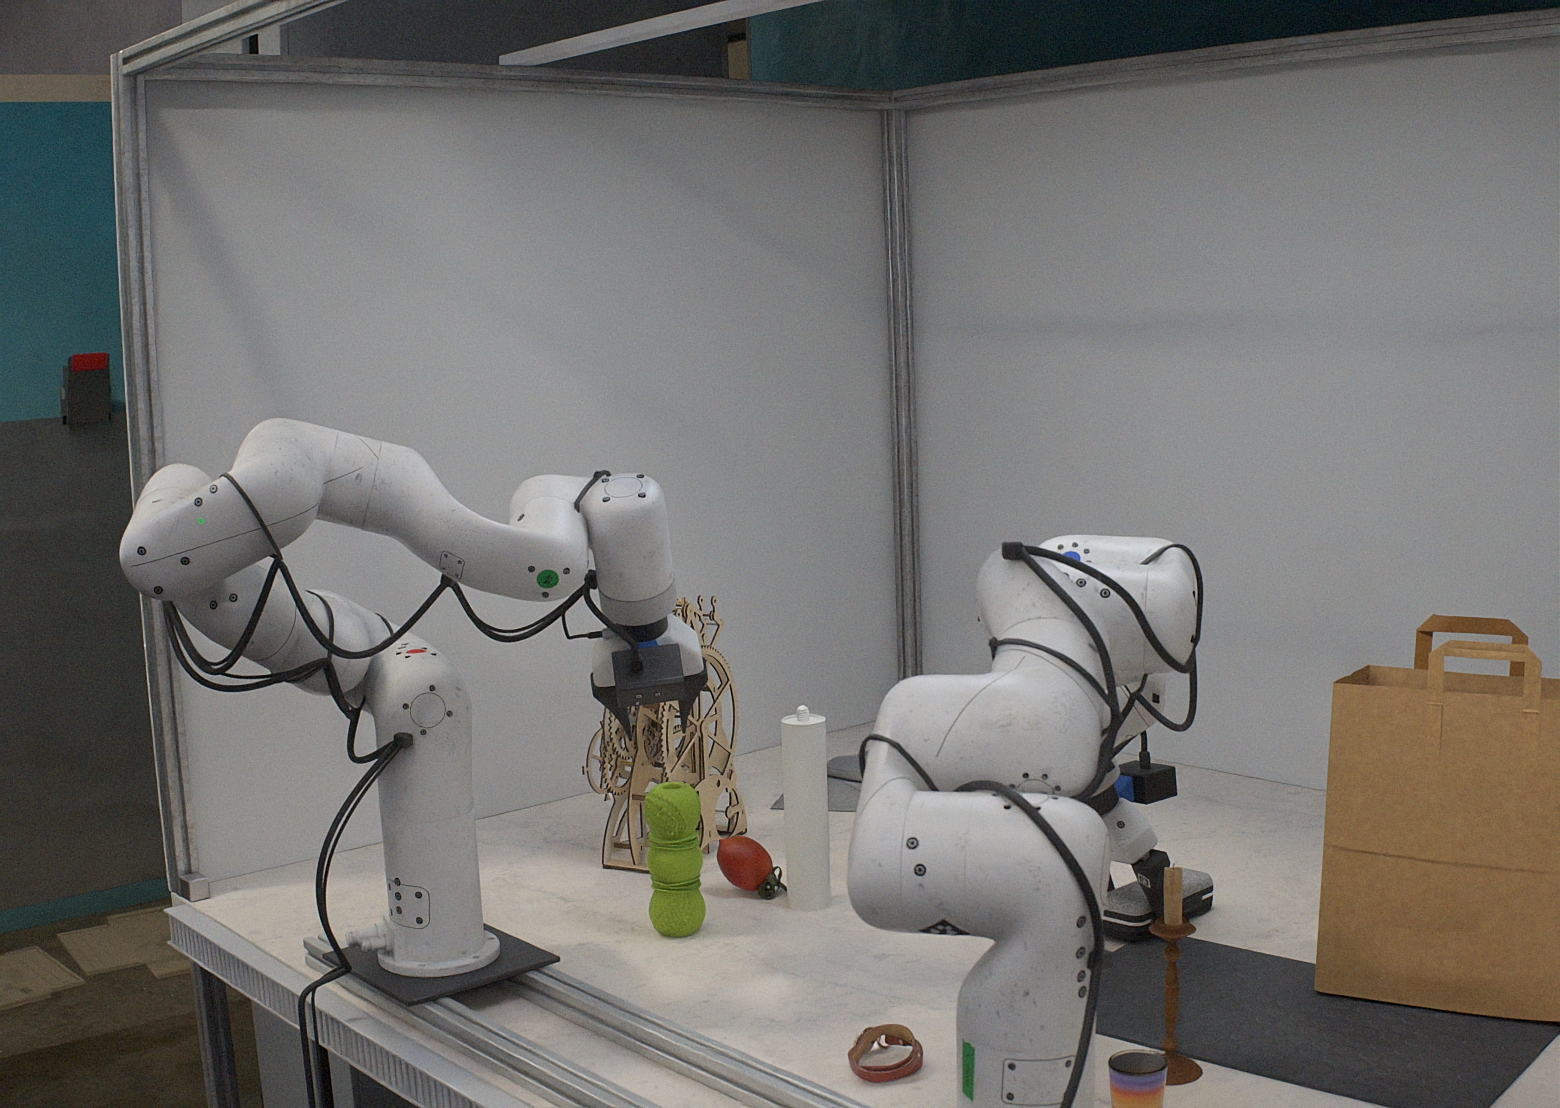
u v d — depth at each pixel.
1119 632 1.371
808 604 2.797
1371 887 1.629
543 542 1.617
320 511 1.622
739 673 2.712
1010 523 2.760
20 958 4.208
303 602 1.579
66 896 4.532
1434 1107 1.404
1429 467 2.208
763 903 2.037
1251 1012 1.637
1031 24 2.907
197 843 2.139
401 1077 1.640
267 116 2.138
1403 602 2.257
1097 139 2.550
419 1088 1.612
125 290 2.022
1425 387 2.200
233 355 2.133
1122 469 2.585
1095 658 1.275
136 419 2.028
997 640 1.297
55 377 4.434
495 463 2.398
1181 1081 1.501
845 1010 1.711
